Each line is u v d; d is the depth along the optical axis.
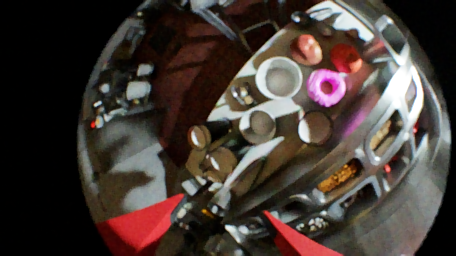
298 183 0.256
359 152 0.197
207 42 0.997
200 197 0.539
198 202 0.568
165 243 0.693
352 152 0.201
